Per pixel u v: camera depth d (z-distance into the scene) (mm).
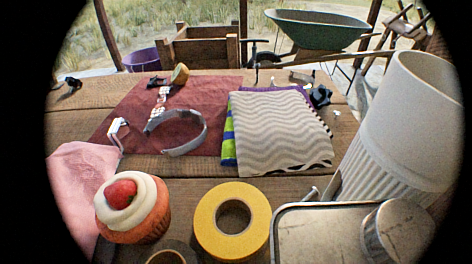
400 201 78
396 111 95
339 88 2104
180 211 209
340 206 94
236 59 1613
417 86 80
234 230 195
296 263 74
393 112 97
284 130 269
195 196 223
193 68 1741
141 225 147
